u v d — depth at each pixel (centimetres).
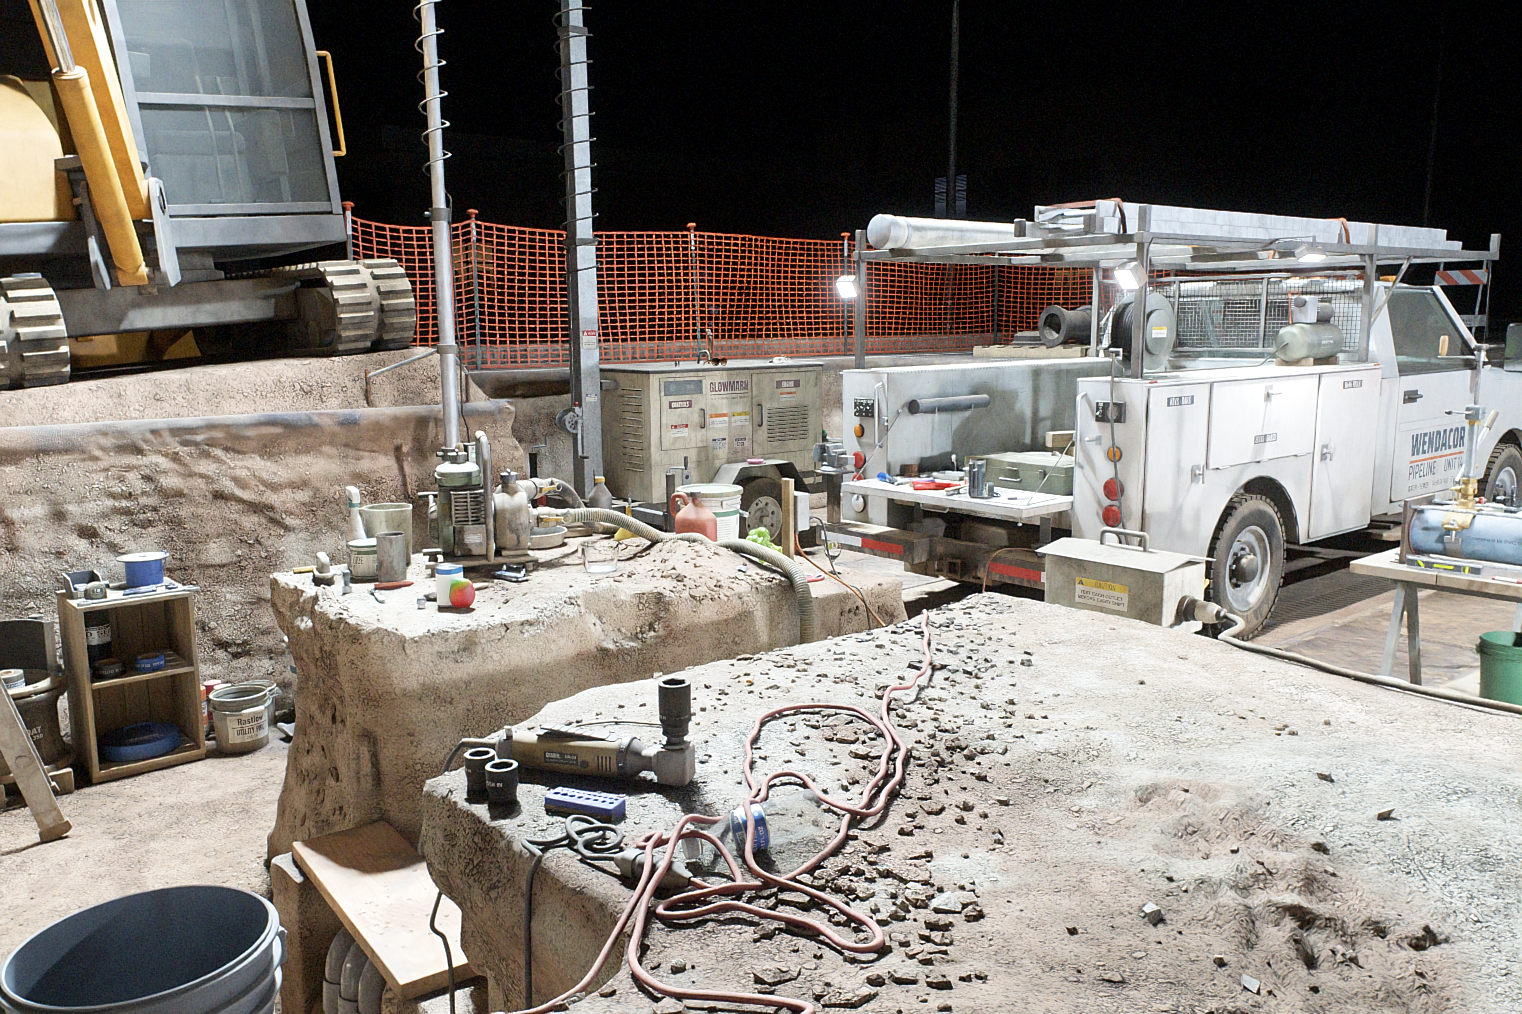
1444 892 152.9
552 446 989.4
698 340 1171.1
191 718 494.9
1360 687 243.2
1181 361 806.0
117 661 476.3
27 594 490.8
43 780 413.2
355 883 281.7
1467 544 418.7
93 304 587.1
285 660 554.6
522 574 378.0
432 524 387.2
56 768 457.3
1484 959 141.8
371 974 269.4
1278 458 647.9
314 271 597.8
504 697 324.3
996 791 194.5
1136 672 249.6
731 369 855.1
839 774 201.6
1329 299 726.0
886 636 283.5
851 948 142.8
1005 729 218.8
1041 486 619.1
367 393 580.7
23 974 92.7
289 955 299.1
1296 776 185.3
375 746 314.1
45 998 95.1
